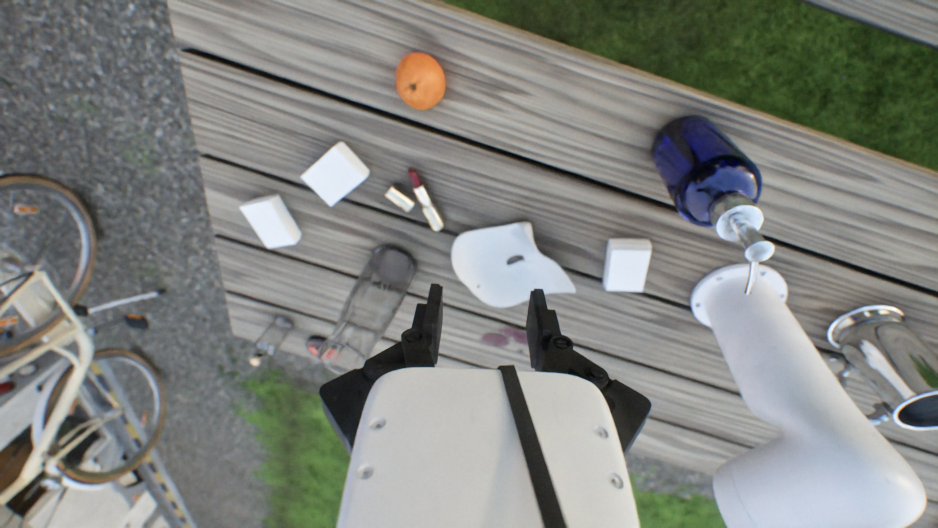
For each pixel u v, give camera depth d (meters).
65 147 1.541
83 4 1.209
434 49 0.453
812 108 1.090
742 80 1.074
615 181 0.516
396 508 0.117
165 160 1.508
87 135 1.493
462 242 0.582
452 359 0.789
